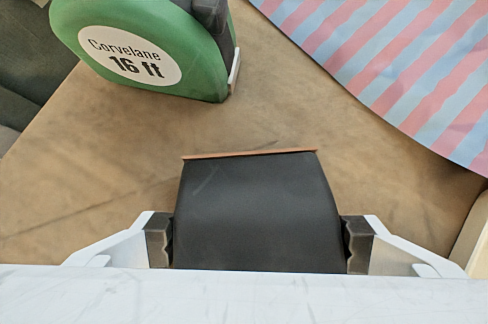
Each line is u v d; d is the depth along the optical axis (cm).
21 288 6.5
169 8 10.0
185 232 10.7
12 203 14.9
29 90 84.8
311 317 5.6
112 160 15.2
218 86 13.5
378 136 15.0
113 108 15.8
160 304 6.0
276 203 11.0
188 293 6.3
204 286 6.5
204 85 13.4
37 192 14.9
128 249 10.0
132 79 14.4
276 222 10.7
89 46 12.0
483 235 11.9
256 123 15.4
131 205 14.6
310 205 10.9
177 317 5.7
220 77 13.2
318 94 15.6
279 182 11.8
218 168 12.8
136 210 14.6
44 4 71.7
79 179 15.0
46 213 14.7
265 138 15.2
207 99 15.0
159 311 5.8
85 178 15.0
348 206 14.3
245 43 16.4
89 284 6.6
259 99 15.6
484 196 13.2
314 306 5.9
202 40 11.0
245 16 16.8
